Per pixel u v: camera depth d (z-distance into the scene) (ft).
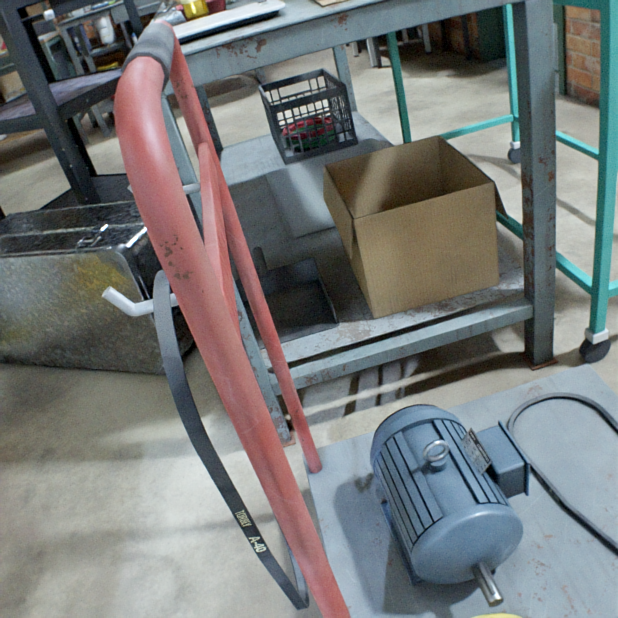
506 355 4.524
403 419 2.921
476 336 4.792
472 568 2.445
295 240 5.586
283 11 3.118
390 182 4.855
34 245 5.287
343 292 4.665
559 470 3.074
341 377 4.784
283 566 3.498
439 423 2.877
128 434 4.825
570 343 4.453
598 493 2.898
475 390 4.307
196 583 3.532
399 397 4.441
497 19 10.912
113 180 8.556
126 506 4.181
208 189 1.823
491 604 2.305
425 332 4.047
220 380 1.119
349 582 2.853
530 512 2.918
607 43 2.887
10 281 5.280
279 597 3.333
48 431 5.103
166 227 0.922
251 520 1.534
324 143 7.551
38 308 5.382
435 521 2.450
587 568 2.596
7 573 3.896
